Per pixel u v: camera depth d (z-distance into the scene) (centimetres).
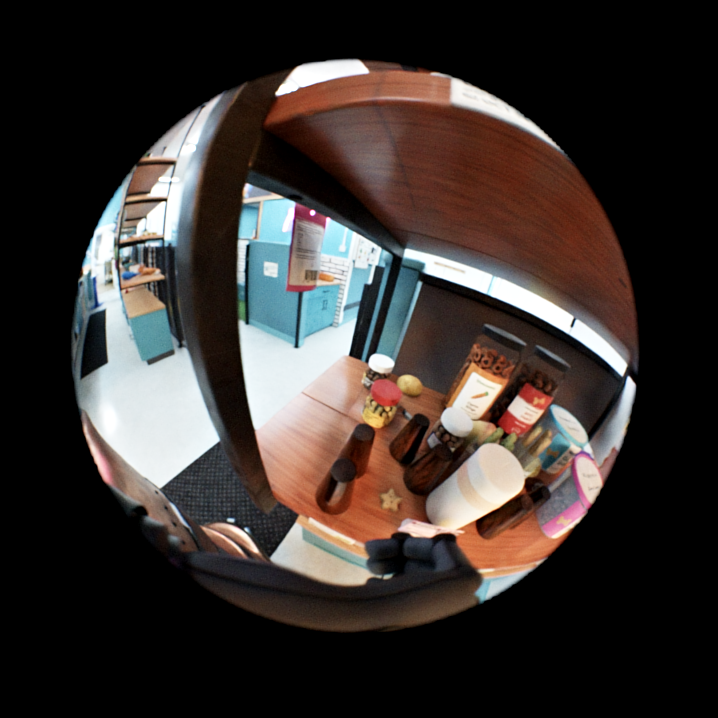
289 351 219.4
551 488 18.5
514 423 33.9
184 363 149.1
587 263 6.3
